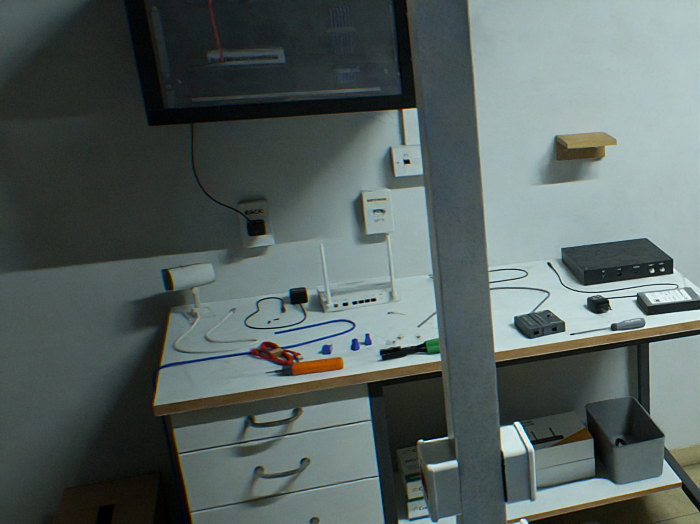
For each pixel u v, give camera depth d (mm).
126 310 2507
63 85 2296
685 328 2457
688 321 2453
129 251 2465
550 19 2675
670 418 3252
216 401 2075
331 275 2676
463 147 961
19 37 2234
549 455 2800
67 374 2504
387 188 2646
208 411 2101
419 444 1097
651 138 2901
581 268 2689
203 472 2140
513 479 1095
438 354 2267
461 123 953
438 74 930
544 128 2768
